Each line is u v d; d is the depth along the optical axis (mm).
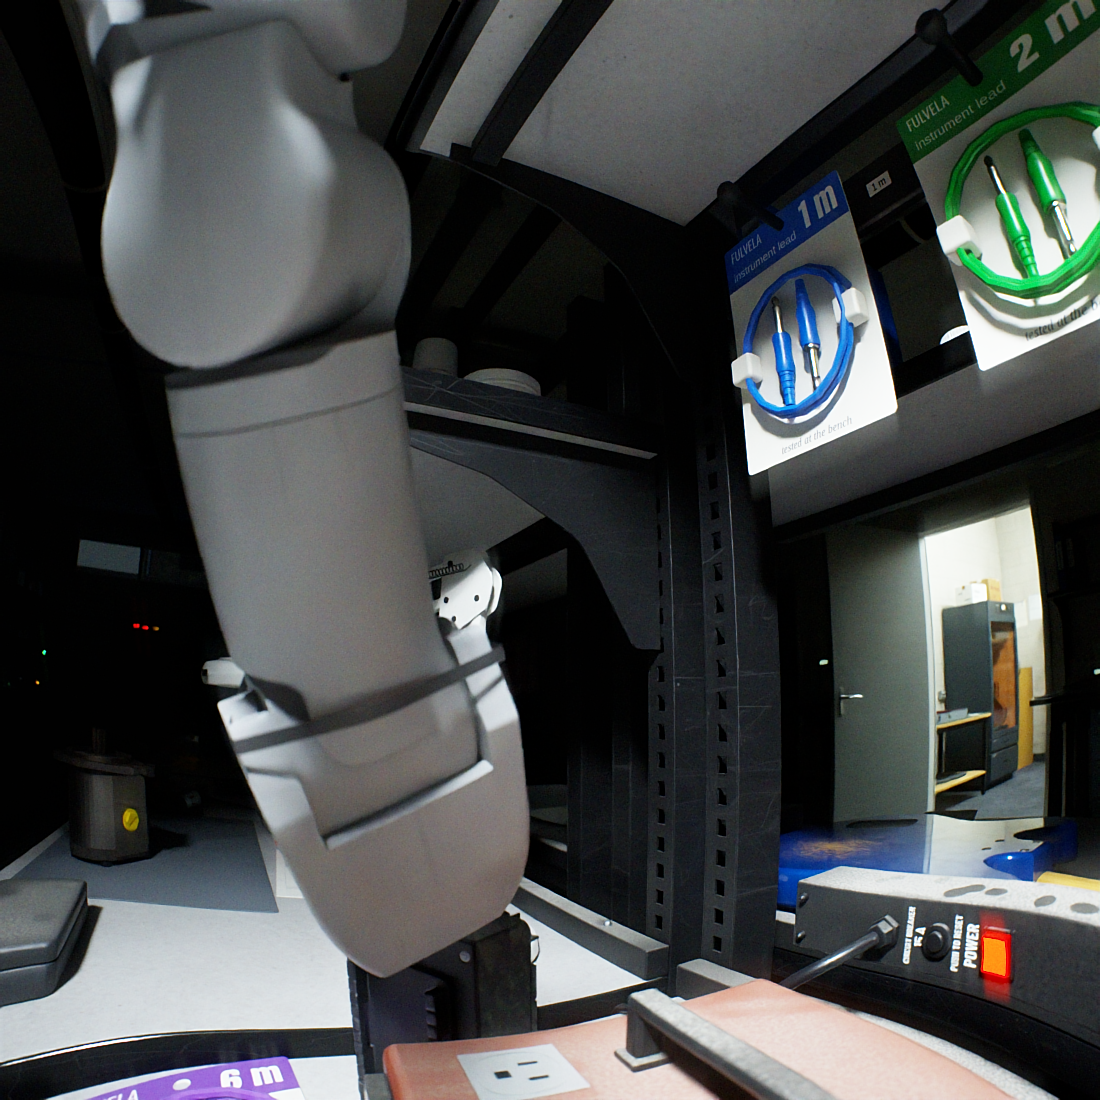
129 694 6373
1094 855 585
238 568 151
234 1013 364
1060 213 236
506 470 563
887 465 688
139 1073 304
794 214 440
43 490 5750
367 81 1812
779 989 250
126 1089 263
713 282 591
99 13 99
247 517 145
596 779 846
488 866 208
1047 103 246
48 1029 305
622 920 706
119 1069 300
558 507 580
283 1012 383
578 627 890
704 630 548
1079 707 2349
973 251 290
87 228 2151
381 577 165
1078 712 2709
